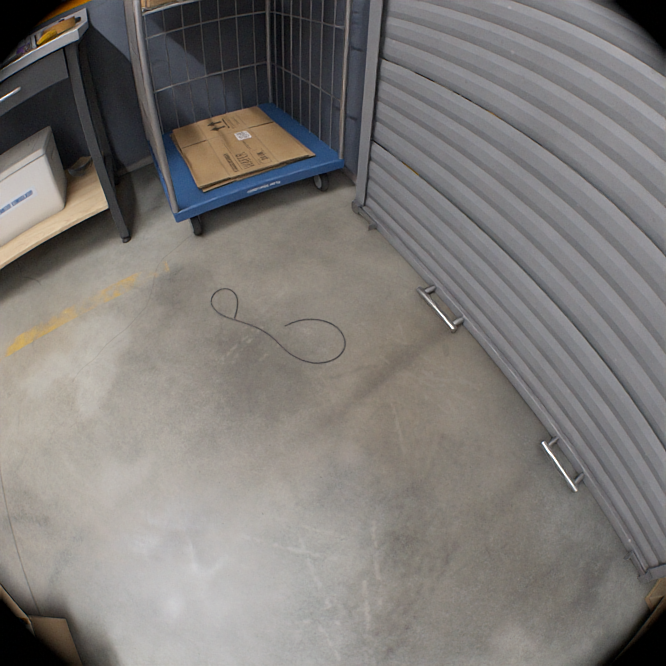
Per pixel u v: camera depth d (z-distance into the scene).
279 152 1.381
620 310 0.663
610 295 0.678
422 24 0.767
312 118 1.636
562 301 0.814
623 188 0.550
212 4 1.188
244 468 0.912
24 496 0.773
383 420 1.001
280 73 1.678
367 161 1.270
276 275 1.268
